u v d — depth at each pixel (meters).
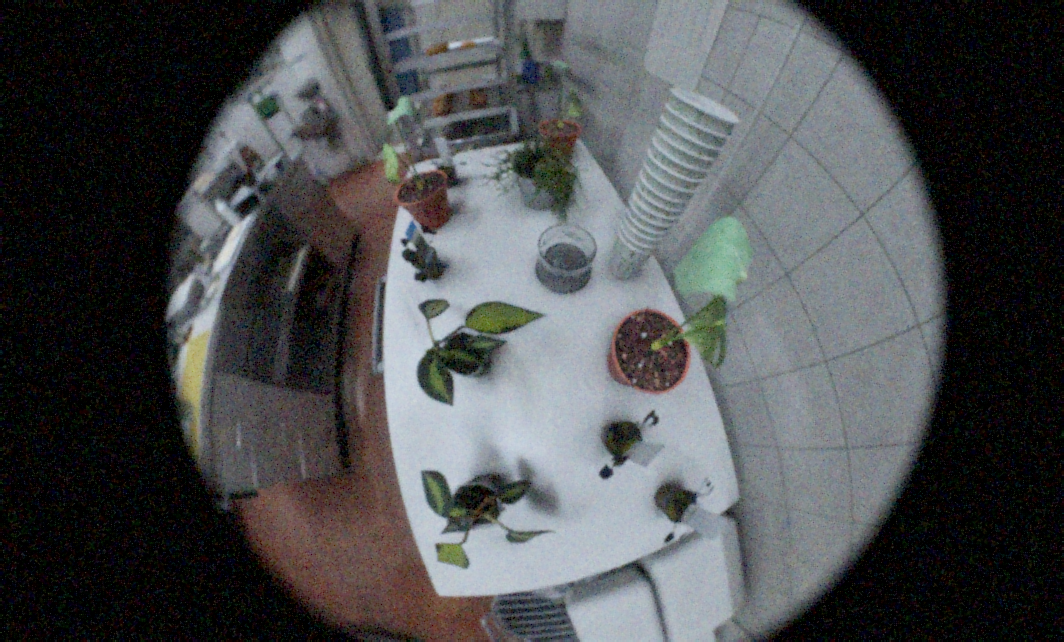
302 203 0.812
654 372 0.282
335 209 1.138
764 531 0.266
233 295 0.517
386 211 1.629
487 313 0.286
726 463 0.312
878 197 0.093
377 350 0.374
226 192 0.431
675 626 0.197
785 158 0.200
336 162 1.745
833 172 0.140
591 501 0.289
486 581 0.215
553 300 0.423
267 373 0.586
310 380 0.928
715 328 0.222
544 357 0.379
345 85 1.138
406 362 0.356
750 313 0.346
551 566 0.237
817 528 0.149
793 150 0.182
